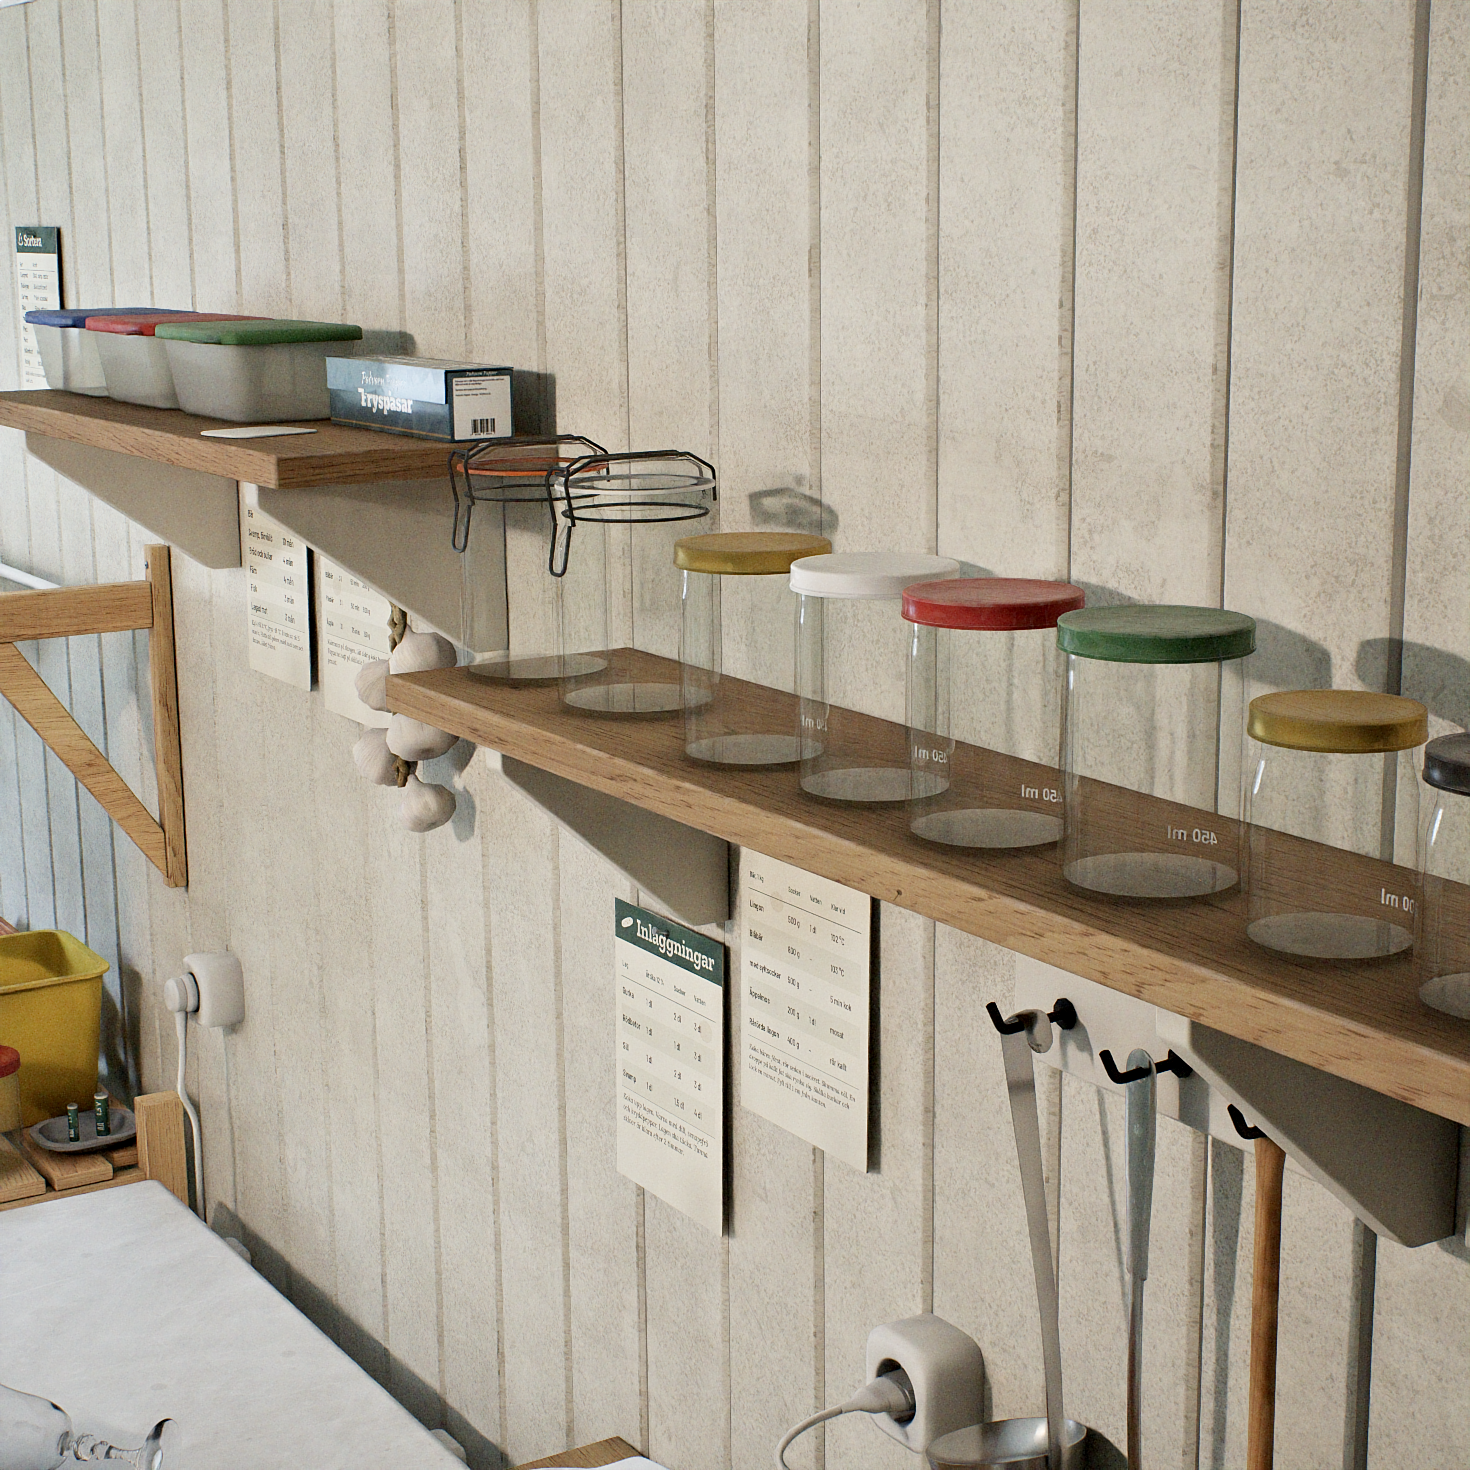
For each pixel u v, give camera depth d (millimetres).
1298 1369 1282
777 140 1551
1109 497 1326
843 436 1528
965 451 1427
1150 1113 1284
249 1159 2593
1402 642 1170
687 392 1679
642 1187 1873
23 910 3212
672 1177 1803
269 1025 2497
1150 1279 1374
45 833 3087
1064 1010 1376
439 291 1978
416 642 1979
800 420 1566
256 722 2429
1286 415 1210
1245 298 1224
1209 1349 1339
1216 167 1230
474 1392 2173
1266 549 1232
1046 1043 1355
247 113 2271
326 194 2143
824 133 1508
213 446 1820
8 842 3235
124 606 2563
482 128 1883
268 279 2274
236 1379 2149
